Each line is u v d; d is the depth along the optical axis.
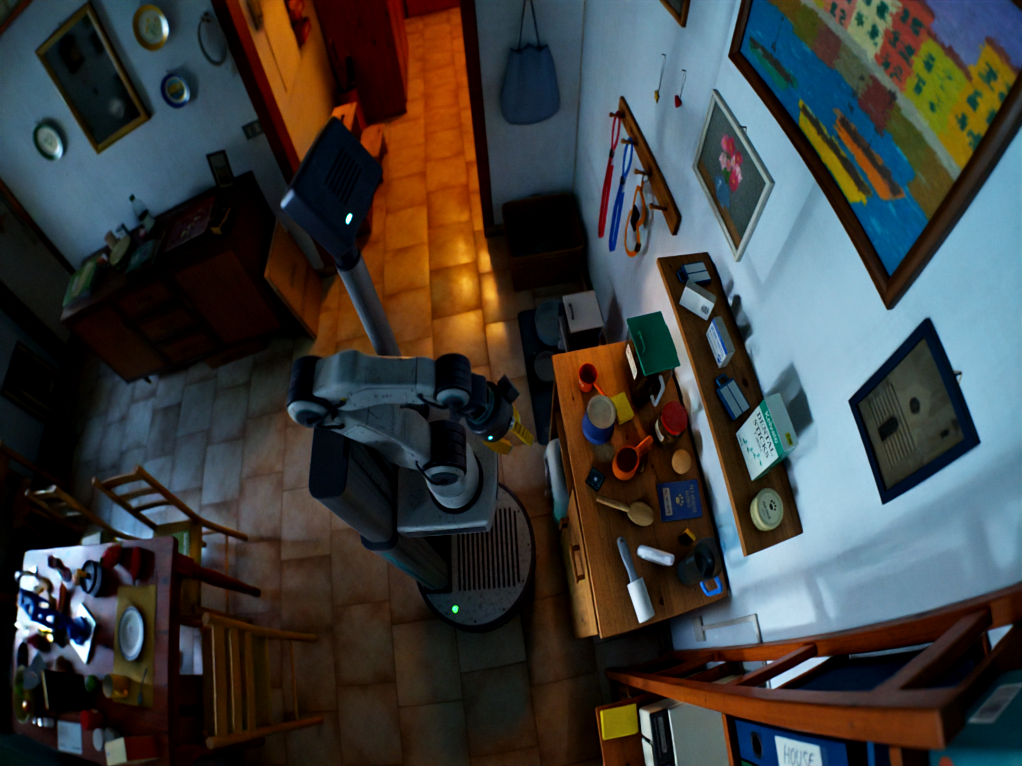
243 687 1.402
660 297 1.516
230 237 1.787
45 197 1.513
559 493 1.773
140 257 1.753
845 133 0.528
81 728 1.021
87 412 2.487
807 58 0.564
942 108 0.332
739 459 0.887
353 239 0.580
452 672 1.835
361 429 0.765
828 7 0.476
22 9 0.703
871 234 0.522
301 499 2.175
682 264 1.097
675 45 1.033
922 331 0.444
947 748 0.215
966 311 0.369
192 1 1.234
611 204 1.908
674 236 1.314
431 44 3.978
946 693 0.216
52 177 1.459
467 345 2.483
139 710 1.084
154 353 2.228
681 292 1.062
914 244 0.433
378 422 0.781
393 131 3.355
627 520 1.290
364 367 0.667
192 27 1.319
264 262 2.120
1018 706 0.176
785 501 0.842
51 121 1.249
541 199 2.560
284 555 2.060
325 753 1.687
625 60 1.407
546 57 1.847
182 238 1.825
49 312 2.475
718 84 0.882
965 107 0.296
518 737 1.715
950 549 0.417
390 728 1.740
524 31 1.775
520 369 2.408
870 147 0.482
